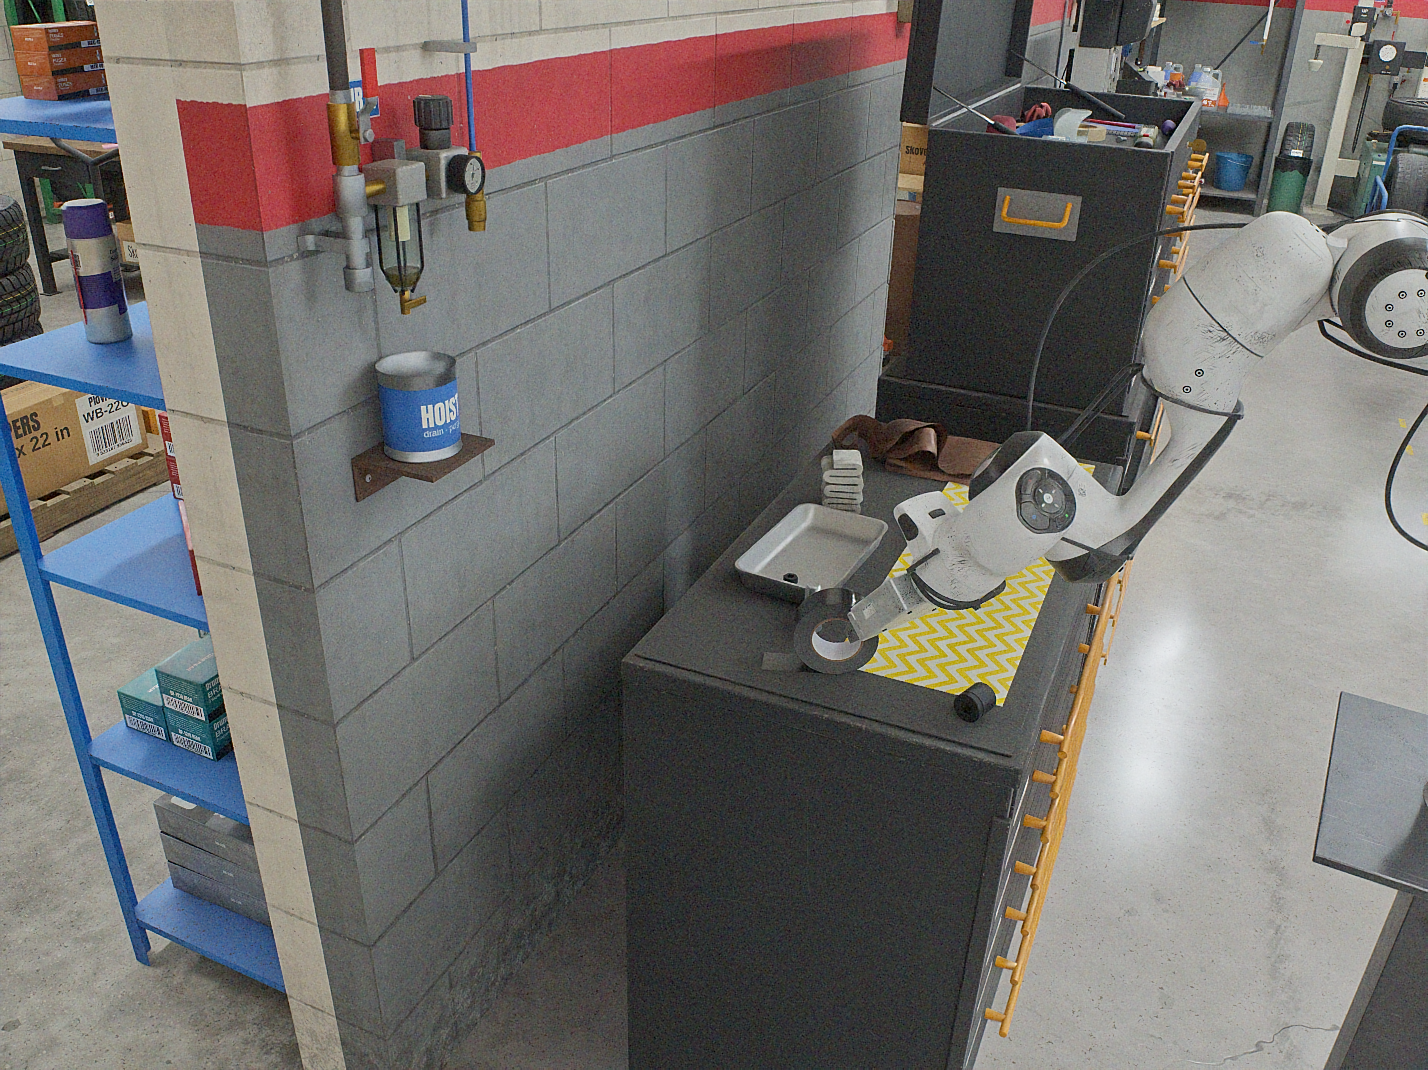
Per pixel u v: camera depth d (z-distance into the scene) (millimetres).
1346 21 8327
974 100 2431
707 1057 1735
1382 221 1040
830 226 2991
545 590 1995
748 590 1628
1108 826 2610
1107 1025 2120
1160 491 1181
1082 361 2180
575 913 2340
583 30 1732
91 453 3823
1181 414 1132
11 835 2476
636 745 1527
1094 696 3065
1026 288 2167
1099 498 1224
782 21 2422
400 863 1749
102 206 1633
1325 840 1183
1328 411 5036
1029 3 2774
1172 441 1162
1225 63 9156
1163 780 2759
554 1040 2065
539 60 1644
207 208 1258
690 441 2441
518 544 1879
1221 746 2882
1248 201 9329
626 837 1607
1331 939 2314
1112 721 2967
